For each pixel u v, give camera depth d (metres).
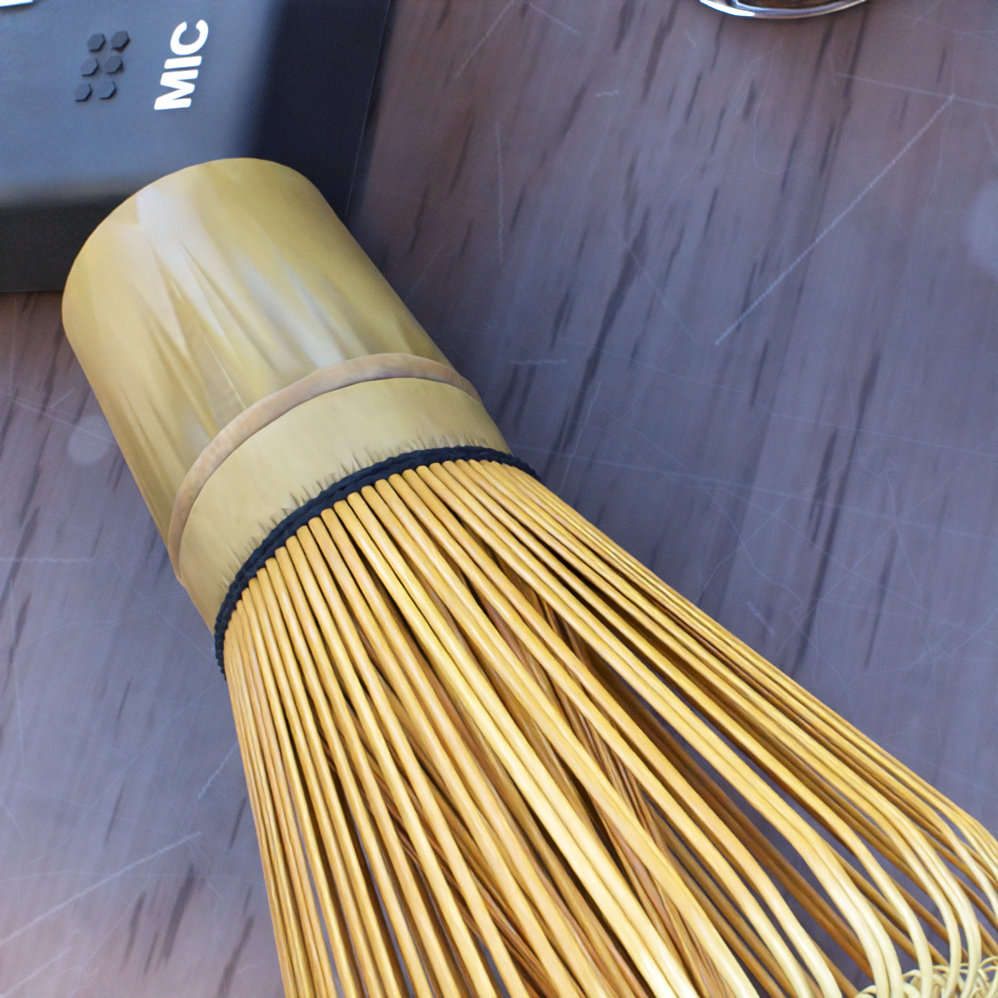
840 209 0.182
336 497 0.146
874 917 0.111
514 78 0.201
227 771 0.185
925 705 0.162
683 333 0.183
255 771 0.141
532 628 0.145
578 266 0.190
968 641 0.163
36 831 0.191
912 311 0.175
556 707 0.141
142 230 0.167
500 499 0.145
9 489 0.208
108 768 0.191
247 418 0.153
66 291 0.173
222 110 0.179
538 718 0.124
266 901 0.179
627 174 0.192
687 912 0.110
